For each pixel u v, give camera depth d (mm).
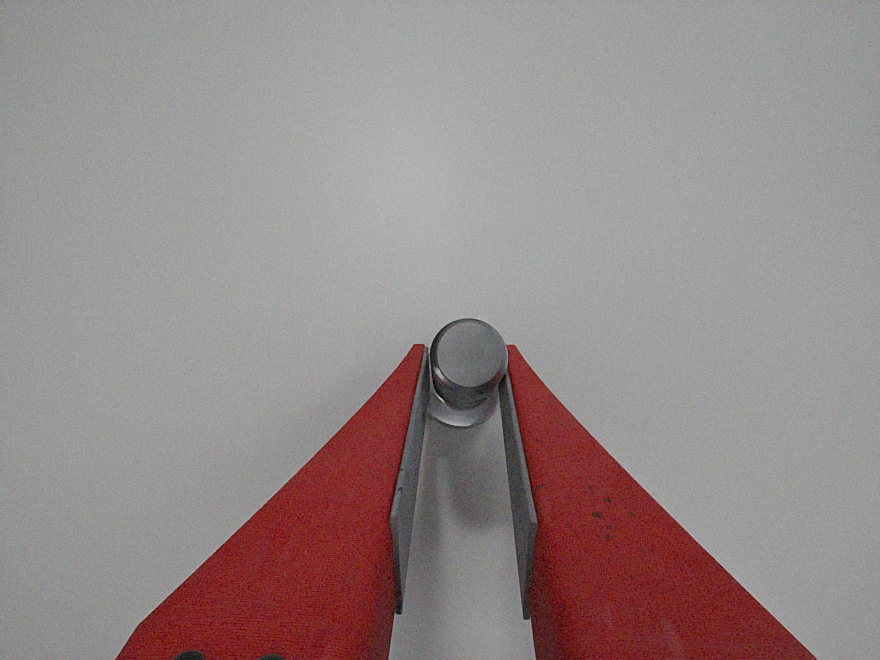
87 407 187
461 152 211
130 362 191
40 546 175
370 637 64
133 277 199
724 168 207
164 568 172
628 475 88
